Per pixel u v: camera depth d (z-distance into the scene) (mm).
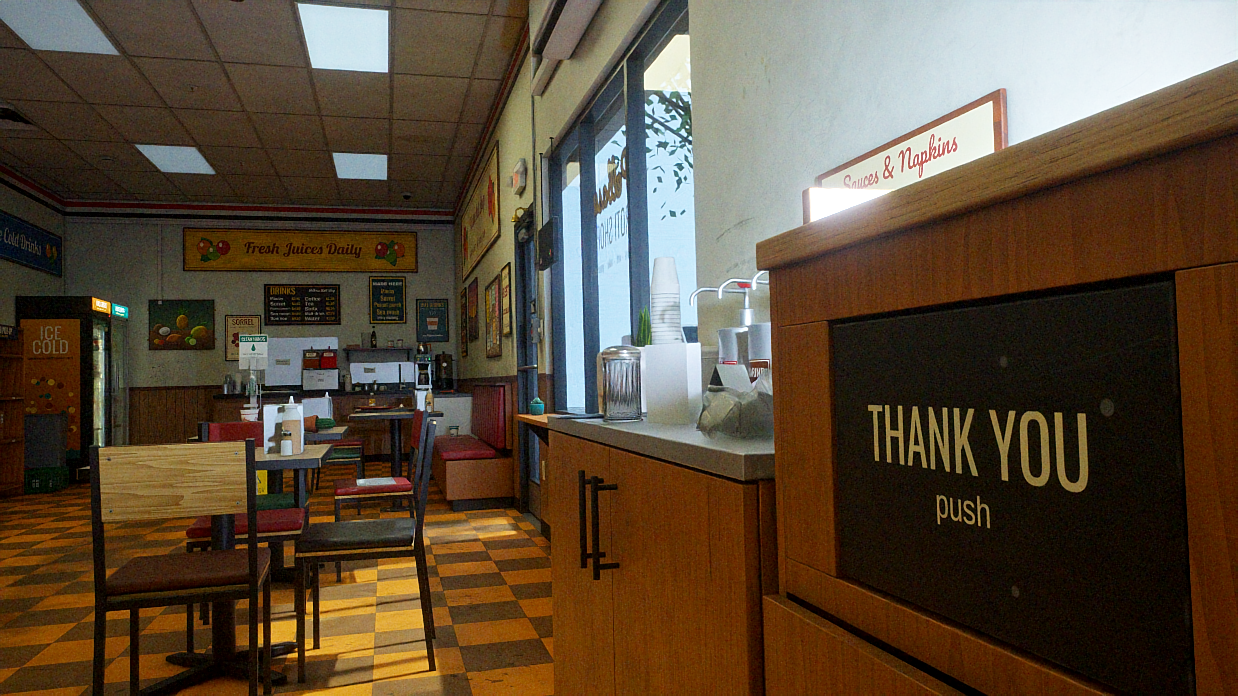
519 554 4980
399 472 6880
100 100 7273
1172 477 451
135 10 5571
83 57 6335
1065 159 497
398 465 6877
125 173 9734
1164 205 449
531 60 5334
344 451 6847
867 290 724
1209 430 427
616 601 1462
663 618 1213
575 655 1791
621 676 1438
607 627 1525
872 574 729
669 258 2334
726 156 2504
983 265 584
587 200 4519
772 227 2215
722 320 2552
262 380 11391
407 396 11208
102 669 2345
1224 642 421
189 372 11175
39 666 3184
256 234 11434
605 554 1531
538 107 5481
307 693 2824
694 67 2748
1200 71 1056
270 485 4485
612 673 1496
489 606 3849
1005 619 574
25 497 8351
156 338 11082
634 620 1357
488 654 3174
